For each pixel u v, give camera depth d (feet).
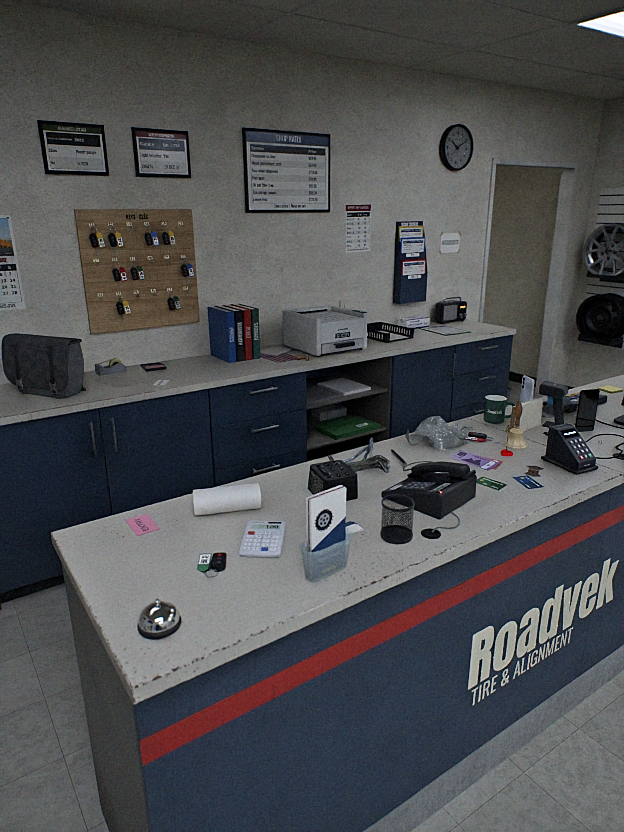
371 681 4.815
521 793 6.149
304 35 10.266
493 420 7.542
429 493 5.242
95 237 9.887
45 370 8.852
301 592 4.244
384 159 12.921
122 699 3.879
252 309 11.025
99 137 9.619
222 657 3.725
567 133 16.056
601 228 16.544
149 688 3.472
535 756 6.560
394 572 4.475
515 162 15.172
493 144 14.628
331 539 4.367
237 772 4.214
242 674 3.993
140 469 9.629
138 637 3.808
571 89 15.087
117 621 3.957
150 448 9.631
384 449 6.772
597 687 7.440
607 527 6.451
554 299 17.826
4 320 9.582
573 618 6.577
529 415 7.304
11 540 8.770
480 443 6.932
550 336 18.170
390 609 4.709
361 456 6.582
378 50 11.254
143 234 10.403
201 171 10.740
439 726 5.586
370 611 4.576
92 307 10.243
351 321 11.646
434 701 5.424
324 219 12.463
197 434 10.049
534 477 6.046
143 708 3.607
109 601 4.160
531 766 6.443
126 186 10.089
